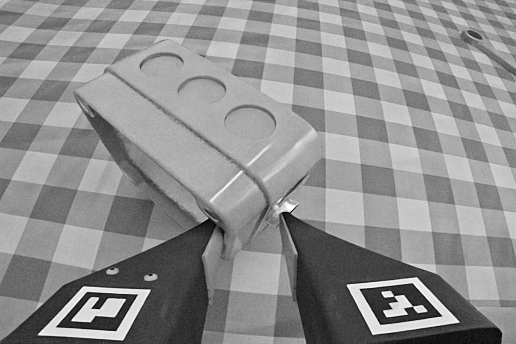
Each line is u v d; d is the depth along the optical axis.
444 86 0.355
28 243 0.192
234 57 0.319
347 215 0.242
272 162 0.116
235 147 0.115
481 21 0.497
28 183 0.215
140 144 0.113
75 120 0.251
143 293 0.062
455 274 0.228
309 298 0.068
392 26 0.415
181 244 0.098
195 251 0.092
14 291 0.175
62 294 0.060
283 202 0.155
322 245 0.094
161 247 0.095
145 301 0.060
